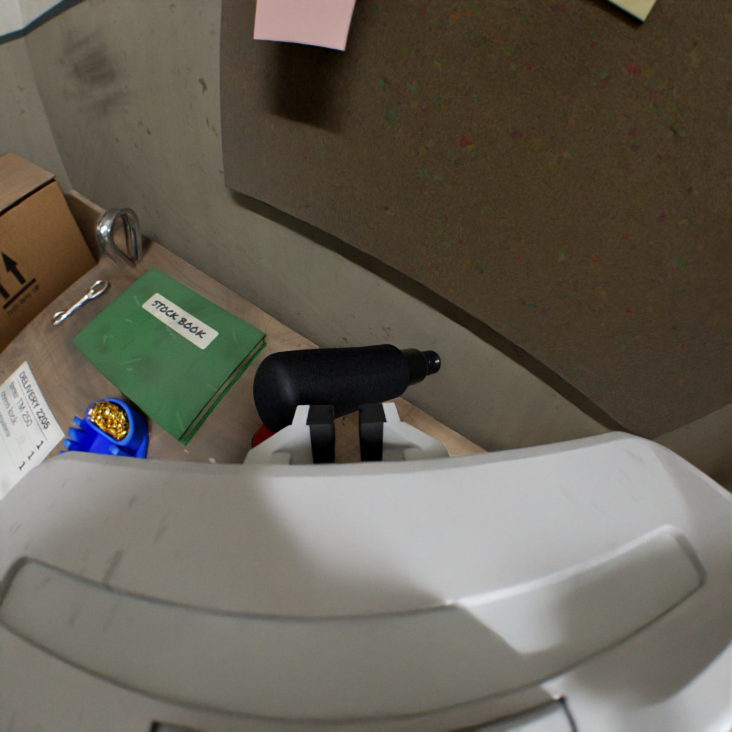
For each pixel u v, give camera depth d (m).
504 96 0.096
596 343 0.164
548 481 0.058
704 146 0.058
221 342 0.299
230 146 0.188
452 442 0.331
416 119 0.125
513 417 0.287
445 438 0.331
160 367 0.267
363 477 0.063
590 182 0.104
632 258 0.116
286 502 0.055
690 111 0.053
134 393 0.246
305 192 0.195
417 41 0.091
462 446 0.331
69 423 0.226
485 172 0.130
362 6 0.083
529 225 0.139
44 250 0.235
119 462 0.061
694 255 0.092
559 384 0.224
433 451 0.084
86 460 0.059
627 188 0.095
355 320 0.304
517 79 0.087
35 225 0.206
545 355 0.195
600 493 0.052
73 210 0.375
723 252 0.080
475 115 0.110
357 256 0.239
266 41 0.112
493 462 0.066
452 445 0.329
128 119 0.218
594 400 0.195
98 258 0.337
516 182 0.126
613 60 0.058
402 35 0.091
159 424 0.240
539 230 0.138
